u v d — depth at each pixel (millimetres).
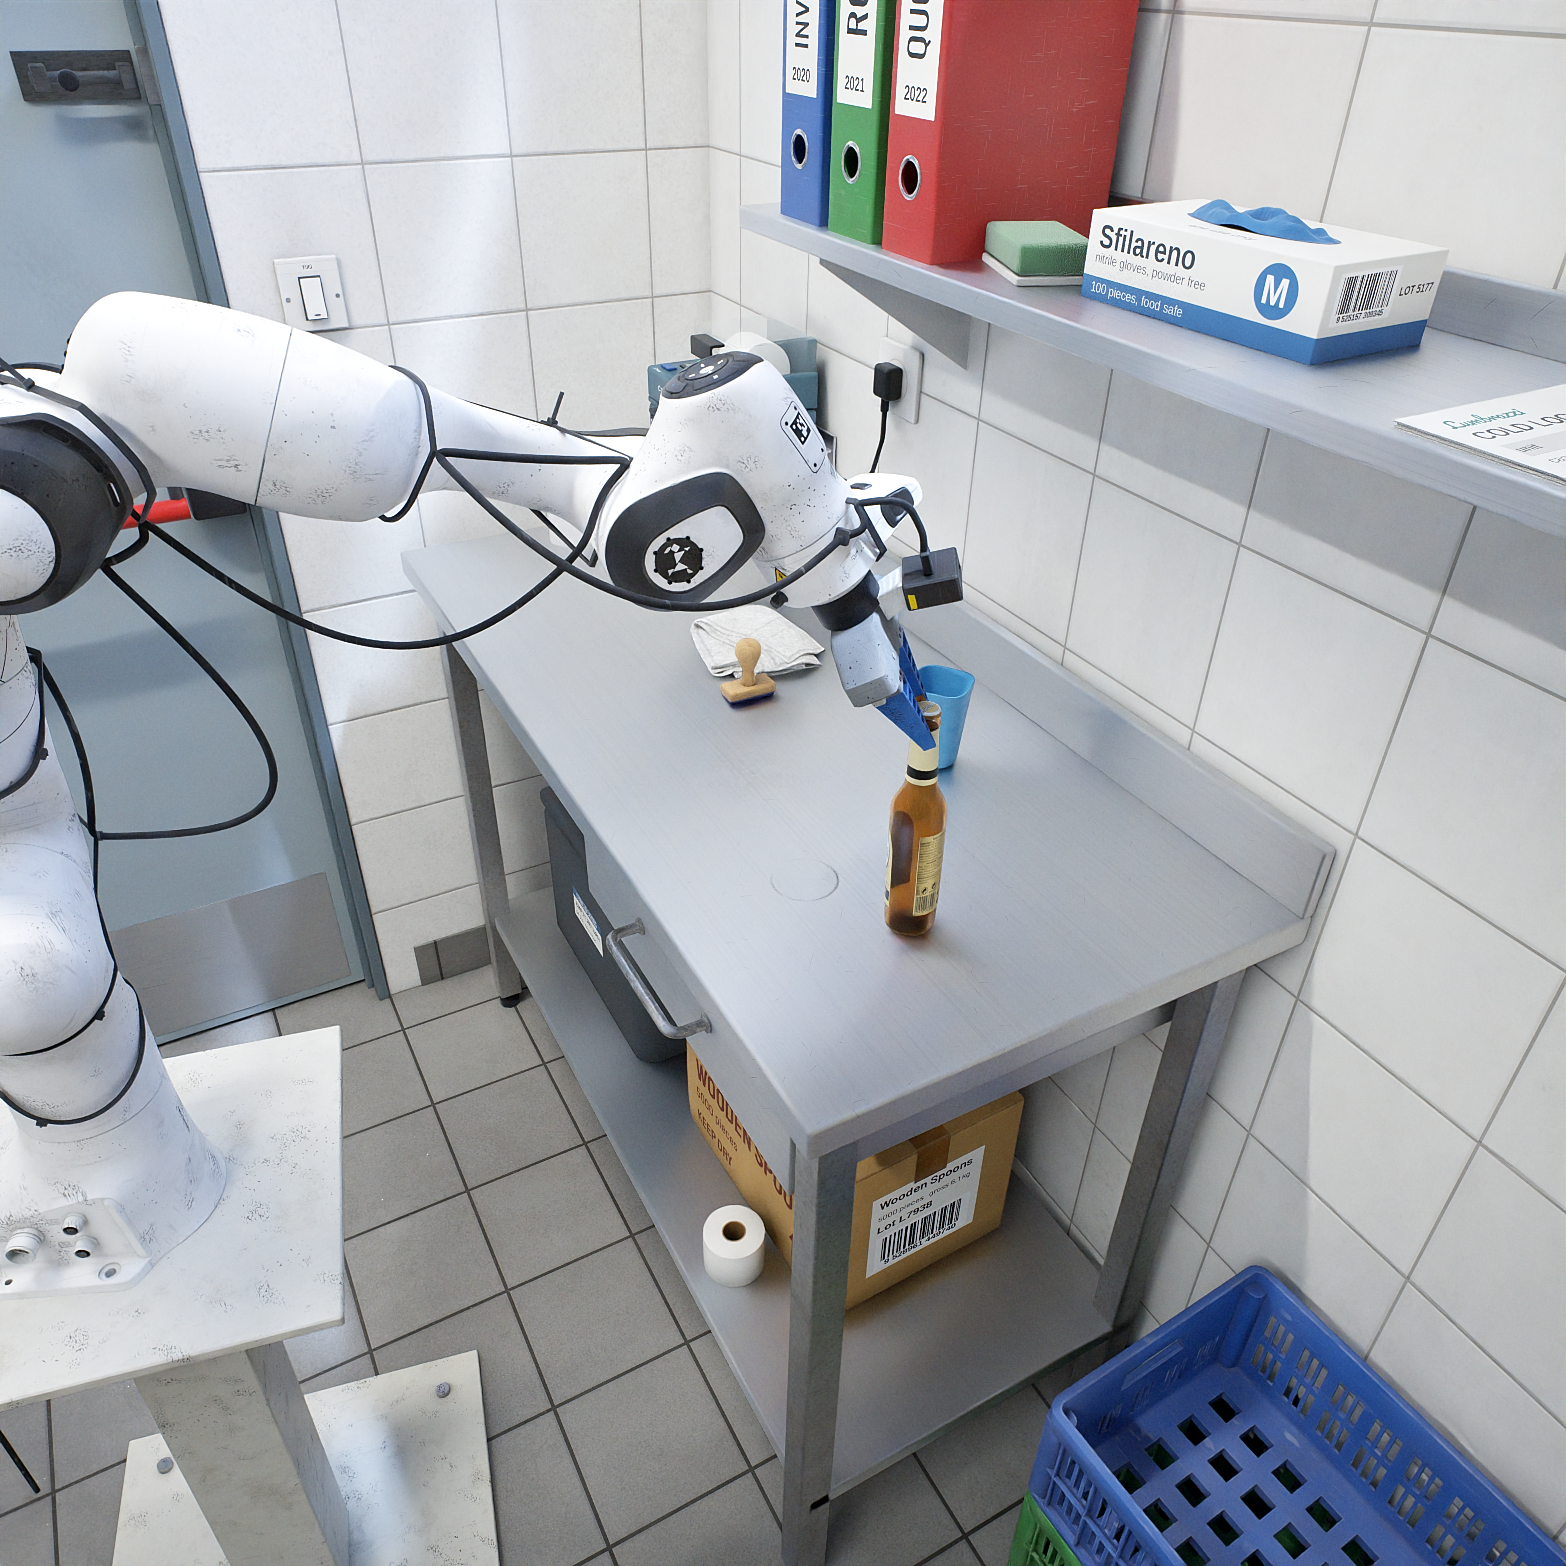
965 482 1447
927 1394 1450
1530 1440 1089
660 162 1757
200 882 2052
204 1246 1032
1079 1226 1666
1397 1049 1103
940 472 1486
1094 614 1307
